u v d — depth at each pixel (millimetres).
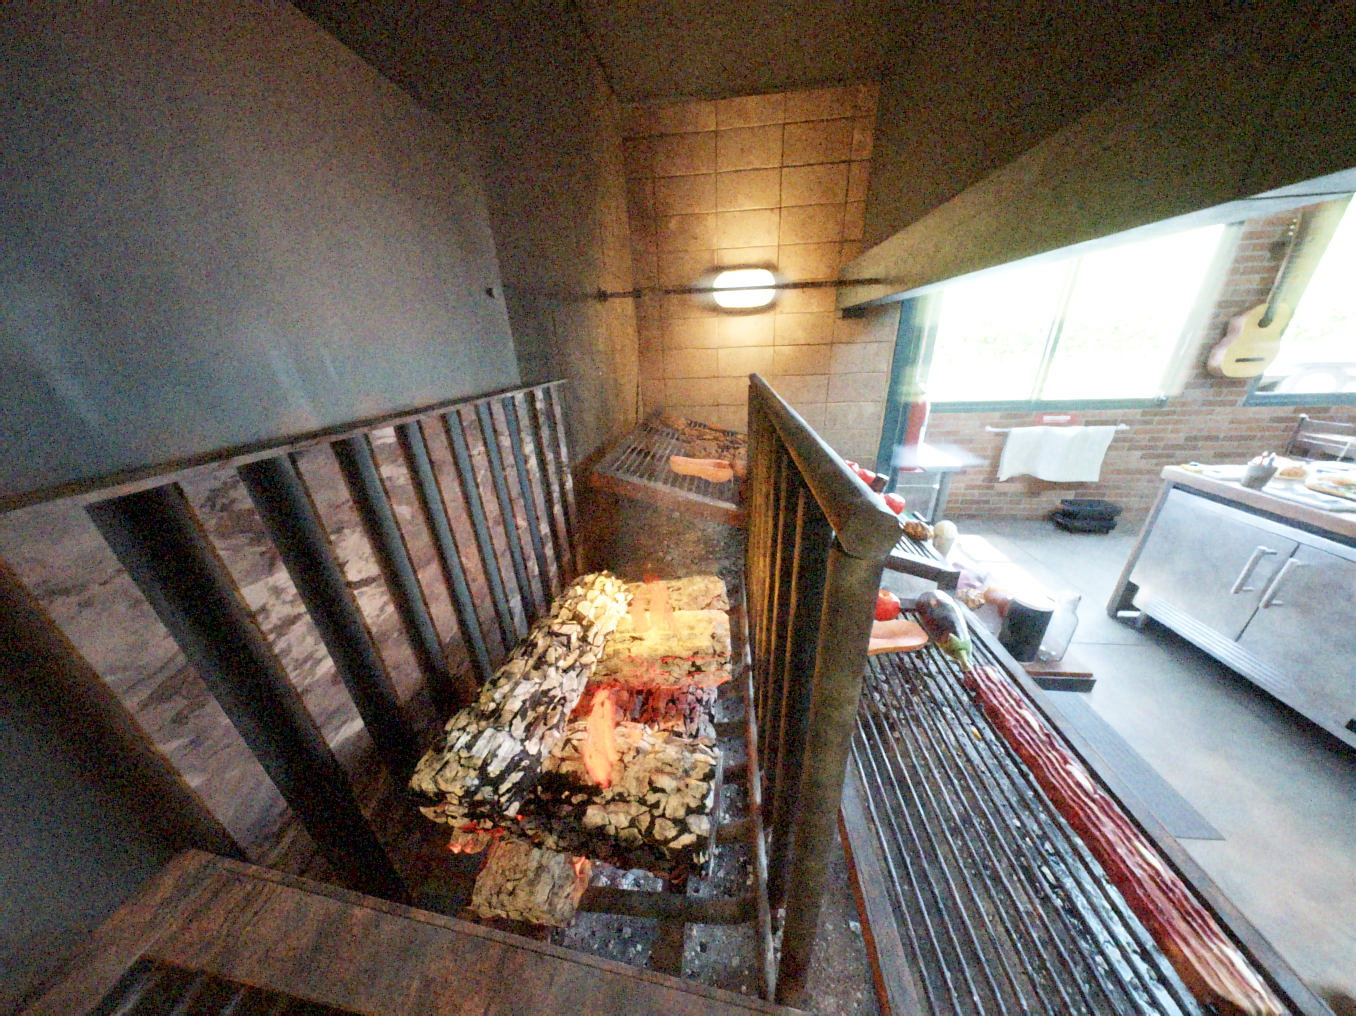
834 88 1337
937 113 961
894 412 1726
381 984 209
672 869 347
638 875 601
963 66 856
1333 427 2619
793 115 1375
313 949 214
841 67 1266
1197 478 1819
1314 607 1470
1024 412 3115
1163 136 395
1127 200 430
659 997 231
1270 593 1544
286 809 312
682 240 1551
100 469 237
